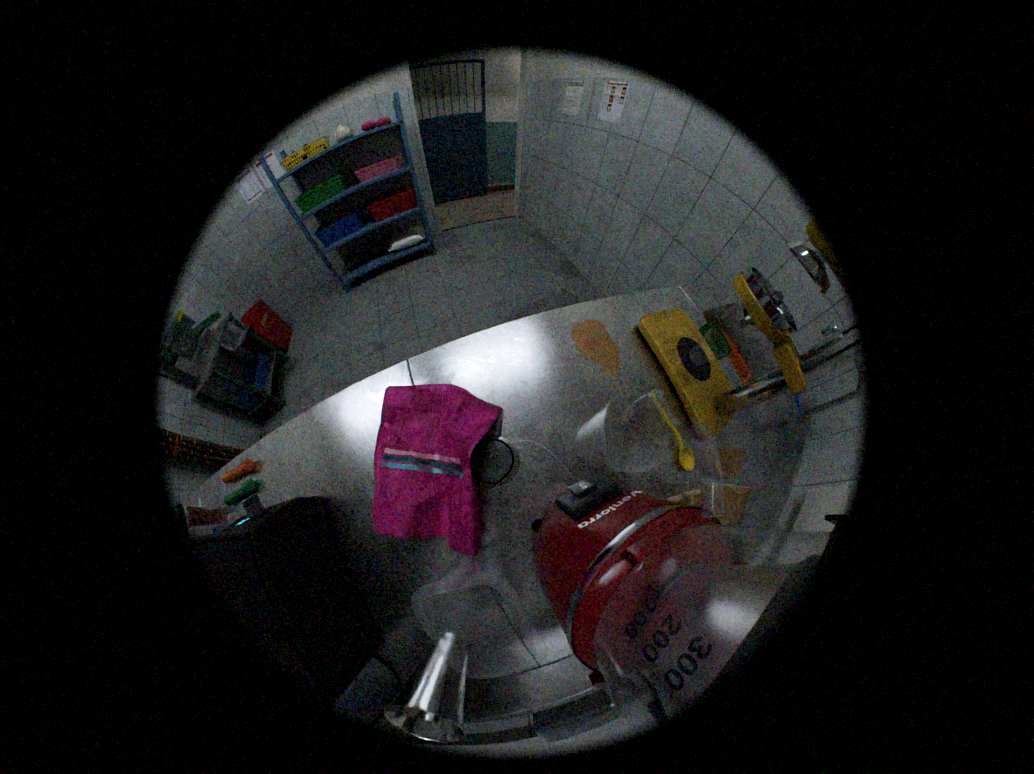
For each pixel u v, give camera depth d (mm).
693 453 315
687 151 311
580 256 1510
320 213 932
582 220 1243
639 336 389
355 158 683
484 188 2106
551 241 1760
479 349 364
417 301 1473
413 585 238
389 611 215
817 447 185
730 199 321
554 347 370
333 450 298
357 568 236
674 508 116
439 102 759
